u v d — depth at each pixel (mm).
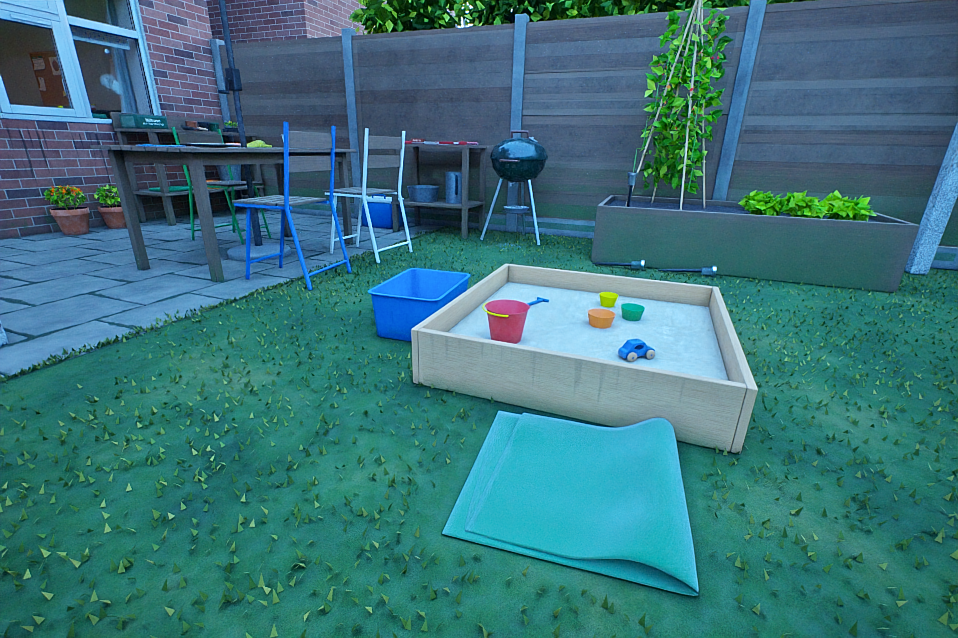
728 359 1435
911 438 1311
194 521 960
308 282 2493
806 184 3443
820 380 1638
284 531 950
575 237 4222
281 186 3766
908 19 2963
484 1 4306
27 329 1919
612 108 3752
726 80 3416
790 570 886
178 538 928
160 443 1218
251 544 918
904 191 3249
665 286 2077
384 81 4387
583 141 3915
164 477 1096
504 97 4033
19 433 1247
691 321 1856
